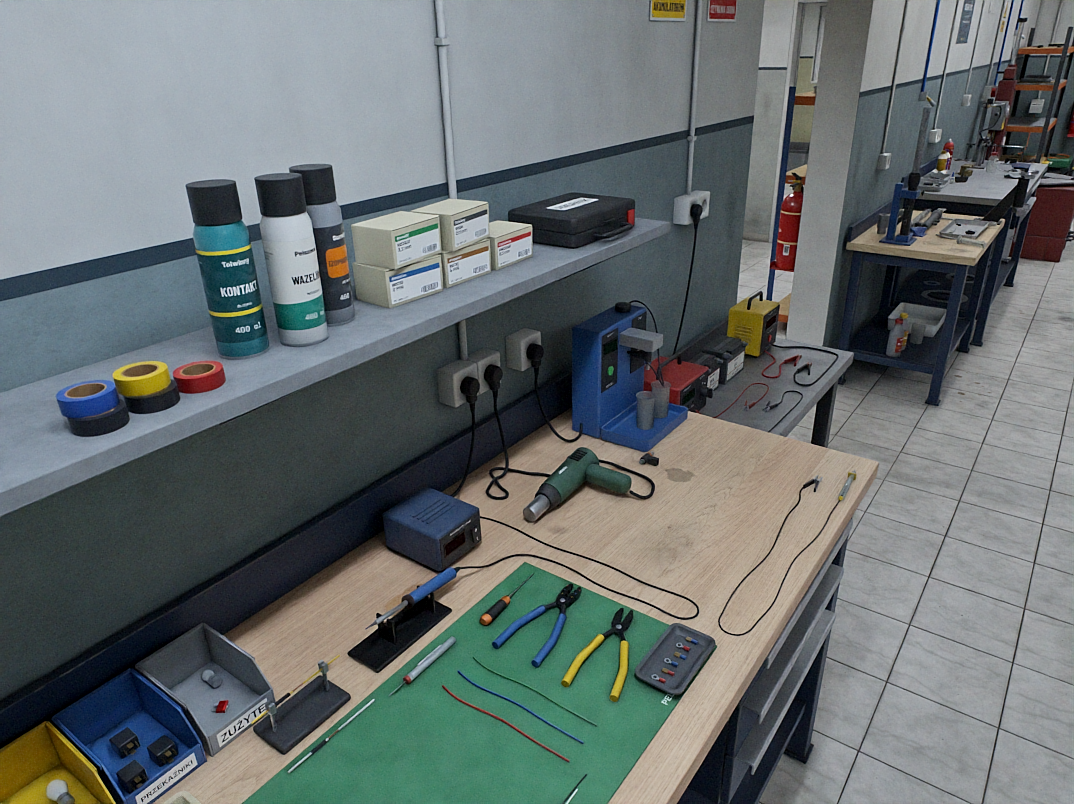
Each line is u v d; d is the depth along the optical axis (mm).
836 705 2216
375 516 1469
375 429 1464
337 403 1369
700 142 2316
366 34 1234
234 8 1047
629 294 2174
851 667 2350
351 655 1185
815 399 2322
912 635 2468
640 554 1415
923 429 3752
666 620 1253
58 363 969
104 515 1066
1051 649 2401
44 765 1001
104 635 1108
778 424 2138
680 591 1318
